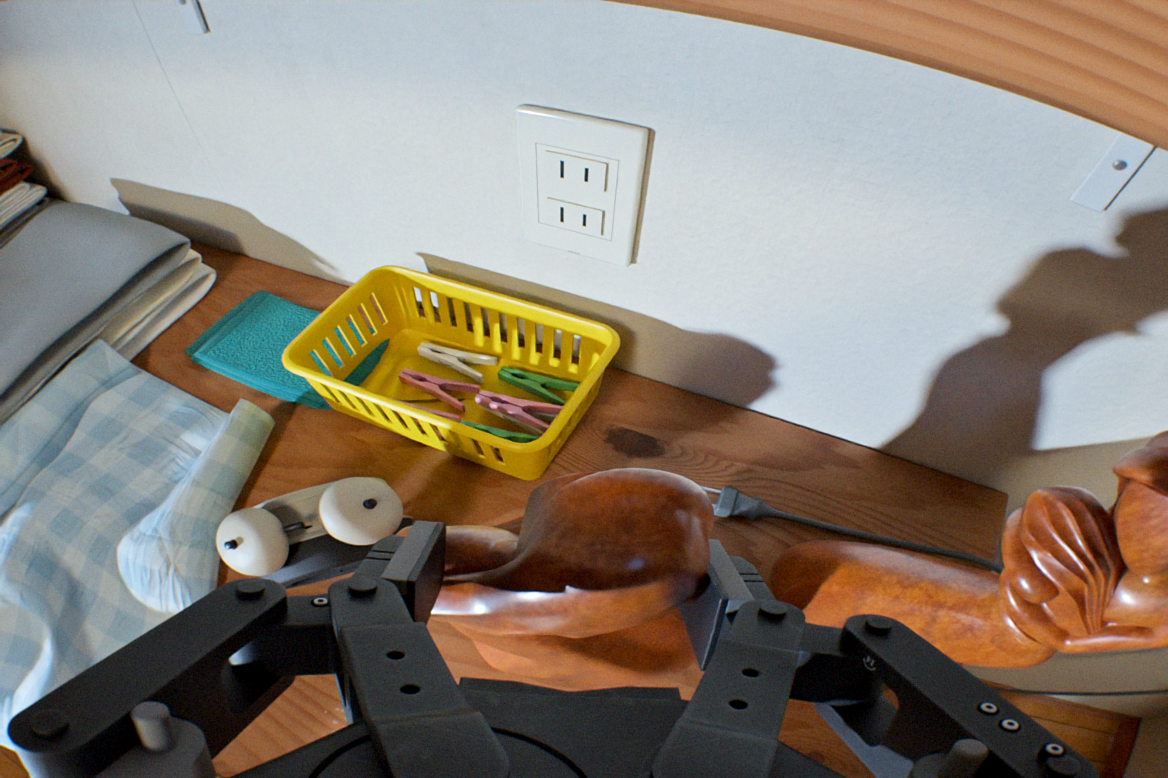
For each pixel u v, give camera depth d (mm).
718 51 253
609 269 422
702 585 137
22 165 575
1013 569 197
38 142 561
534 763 70
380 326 509
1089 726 970
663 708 84
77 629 370
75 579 393
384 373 516
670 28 250
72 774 56
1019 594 196
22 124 538
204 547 400
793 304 383
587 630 146
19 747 54
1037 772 64
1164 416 321
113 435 474
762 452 482
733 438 489
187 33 347
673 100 286
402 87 338
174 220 602
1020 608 204
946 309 334
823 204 308
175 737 69
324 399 485
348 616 102
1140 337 285
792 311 389
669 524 131
